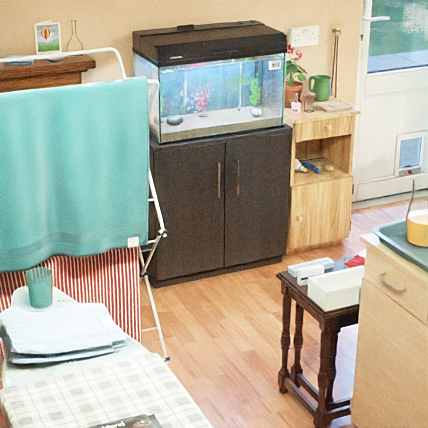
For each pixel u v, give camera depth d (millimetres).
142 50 3934
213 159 4052
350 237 4736
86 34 3974
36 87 3845
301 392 3356
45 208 2424
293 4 4336
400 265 2743
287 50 4283
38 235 2426
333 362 3205
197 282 4287
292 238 4450
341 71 4588
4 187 2328
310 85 4497
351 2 4463
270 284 4270
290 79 4341
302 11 4370
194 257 4205
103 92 2348
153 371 1983
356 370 3111
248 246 4308
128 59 4097
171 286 4251
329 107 4330
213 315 4010
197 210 4117
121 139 2420
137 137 2435
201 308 4065
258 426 3291
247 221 4252
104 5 3959
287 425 3297
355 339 3830
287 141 4178
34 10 3842
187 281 4288
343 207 4509
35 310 2231
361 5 4493
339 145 4504
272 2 4286
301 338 3411
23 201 2361
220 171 4090
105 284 2629
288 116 4240
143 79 2390
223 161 4077
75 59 3836
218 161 4067
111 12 3983
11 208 2350
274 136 4139
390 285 2773
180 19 4128
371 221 4919
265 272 4380
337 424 3302
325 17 4434
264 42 3961
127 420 1803
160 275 4165
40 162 2359
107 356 2045
